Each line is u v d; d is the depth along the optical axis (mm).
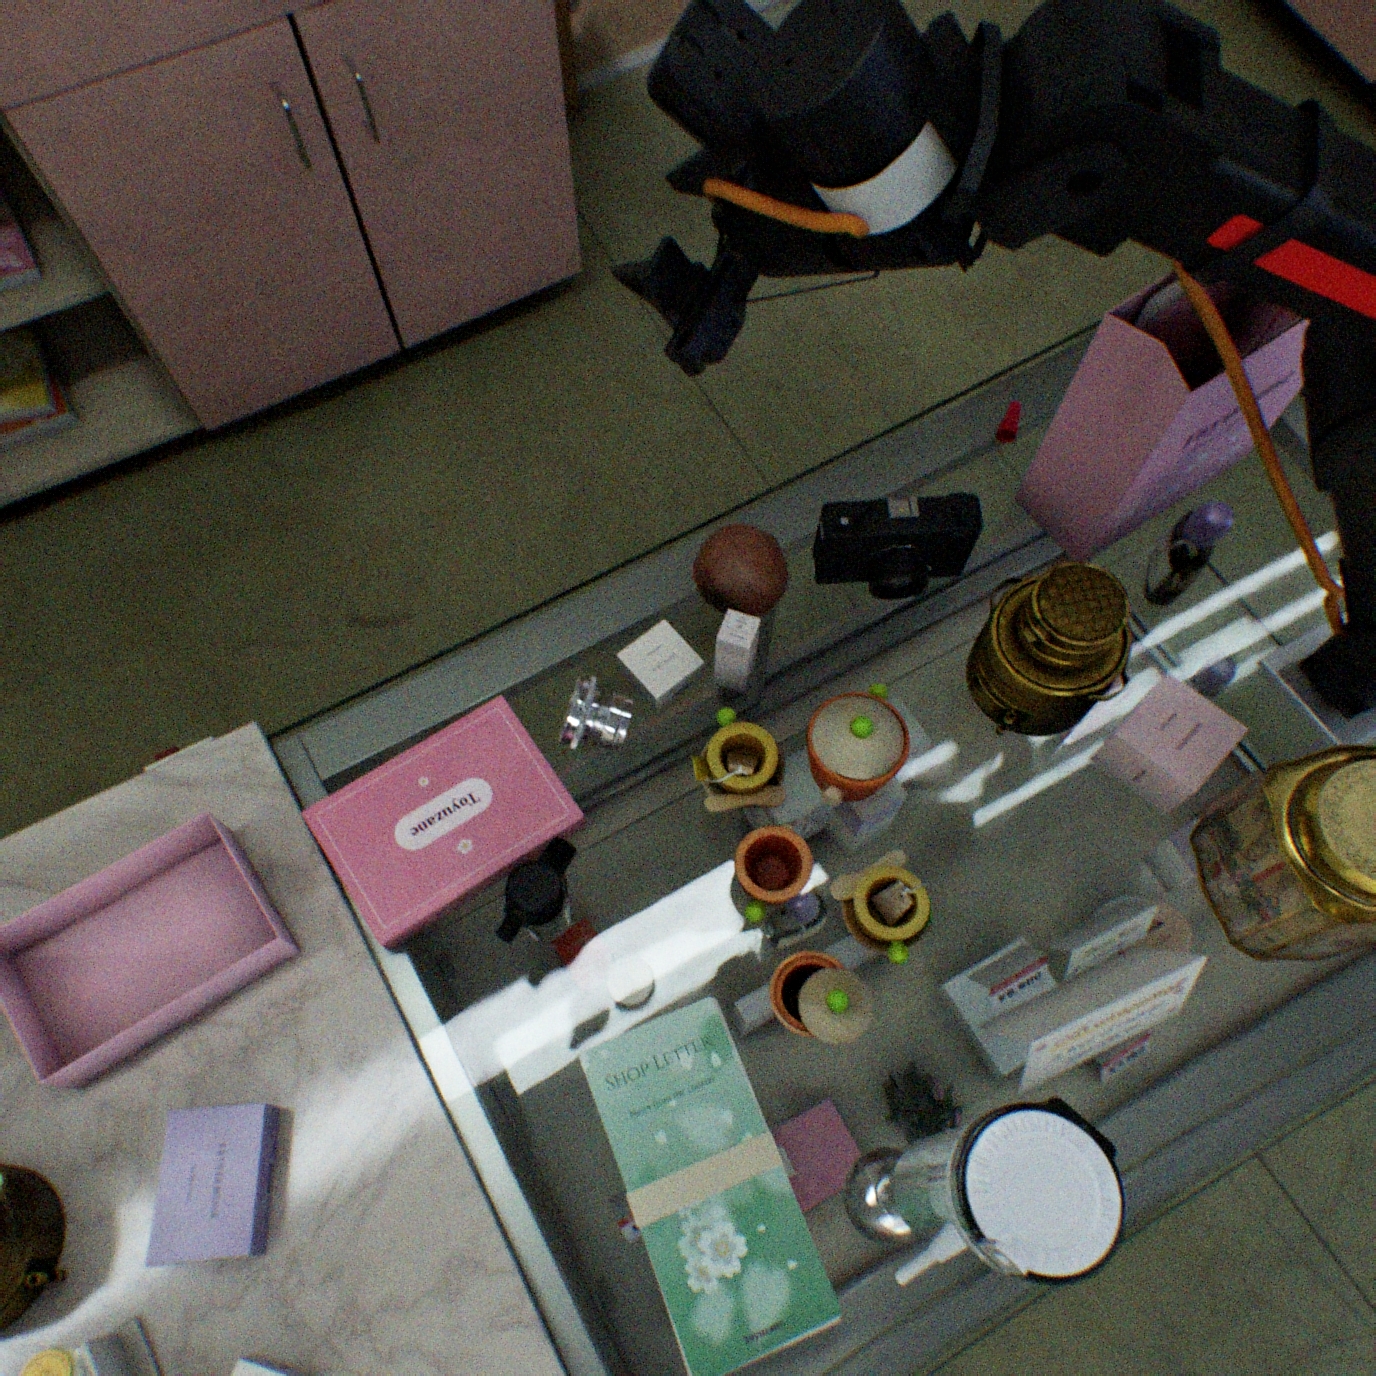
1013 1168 465
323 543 2056
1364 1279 1653
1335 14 2317
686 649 937
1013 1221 459
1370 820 774
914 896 858
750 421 2155
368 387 2174
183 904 887
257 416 2148
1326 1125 1721
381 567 2039
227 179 1678
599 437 2140
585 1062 836
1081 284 2267
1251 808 823
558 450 2130
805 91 480
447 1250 805
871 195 506
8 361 1996
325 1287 797
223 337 1887
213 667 1968
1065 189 493
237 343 1909
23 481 1978
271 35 1555
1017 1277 462
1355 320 566
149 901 888
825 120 479
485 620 2004
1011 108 499
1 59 1436
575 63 2461
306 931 882
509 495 2094
